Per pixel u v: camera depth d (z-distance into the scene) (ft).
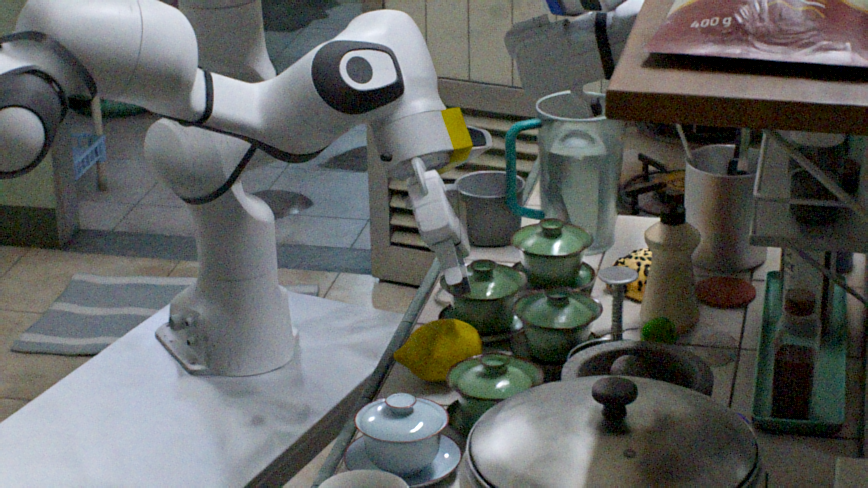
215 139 8.133
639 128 10.253
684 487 5.102
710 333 7.507
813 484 6.421
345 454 6.555
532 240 7.789
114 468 7.871
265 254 8.513
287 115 6.770
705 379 6.393
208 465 7.887
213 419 8.255
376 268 14.383
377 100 6.685
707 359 7.302
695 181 7.961
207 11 7.988
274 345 8.673
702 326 7.567
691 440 5.258
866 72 3.811
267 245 8.511
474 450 5.367
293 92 6.711
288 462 8.064
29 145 5.920
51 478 7.797
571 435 5.270
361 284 14.411
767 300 7.721
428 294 7.915
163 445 8.047
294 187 16.257
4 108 5.850
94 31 6.079
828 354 7.294
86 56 6.085
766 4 3.926
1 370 13.177
